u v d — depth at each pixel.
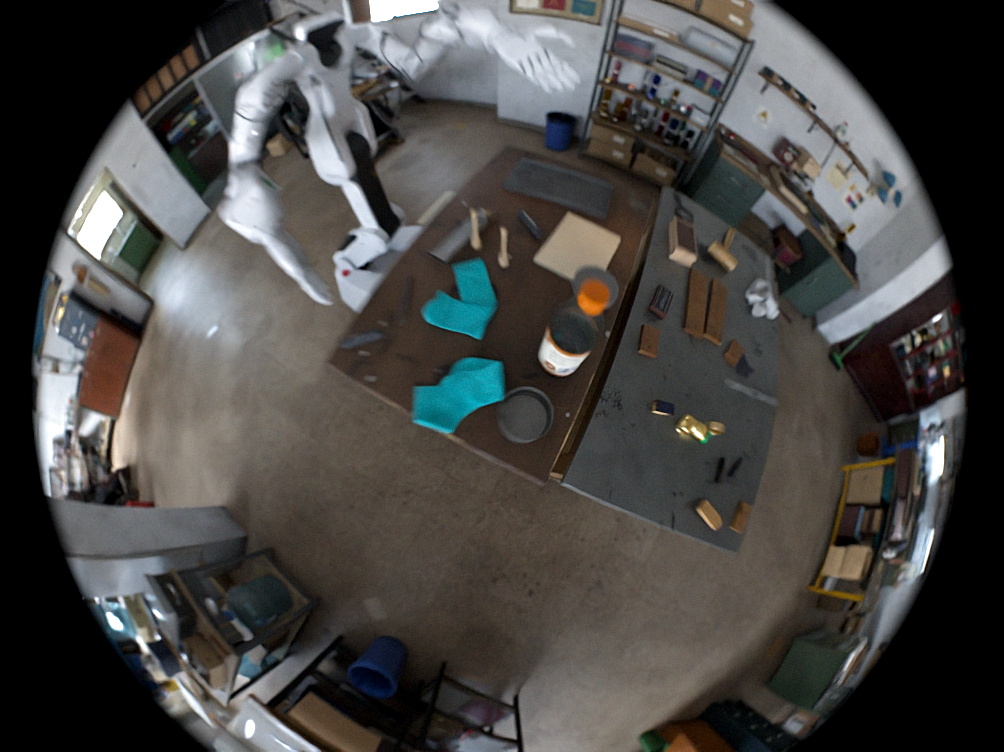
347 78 0.427
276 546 1.277
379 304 0.580
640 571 1.296
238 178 0.280
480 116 2.397
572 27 0.998
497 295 0.586
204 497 1.307
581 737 0.886
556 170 0.707
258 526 1.301
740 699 0.769
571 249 0.615
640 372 0.652
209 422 1.464
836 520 1.236
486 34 0.254
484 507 1.402
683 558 1.303
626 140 1.736
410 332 0.563
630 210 0.673
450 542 1.350
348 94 0.484
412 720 0.665
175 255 2.025
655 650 1.124
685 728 0.680
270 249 0.355
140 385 1.514
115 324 1.134
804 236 1.425
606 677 1.083
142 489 1.209
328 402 1.531
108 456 1.182
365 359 0.548
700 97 1.118
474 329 0.554
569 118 1.926
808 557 1.181
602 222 0.653
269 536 1.291
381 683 0.873
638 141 1.897
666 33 0.617
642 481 0.586
